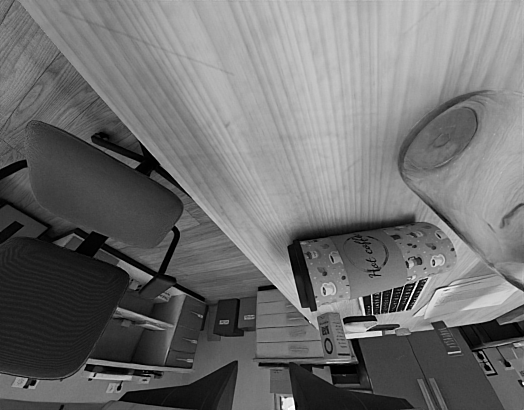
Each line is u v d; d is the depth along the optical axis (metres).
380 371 1.392
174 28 0.088
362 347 1.561
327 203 0.175
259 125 0.123
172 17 0.085
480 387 1.069
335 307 0.429
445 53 0.090
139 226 0.618
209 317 2.787
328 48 0.092
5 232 1.303
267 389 1.909
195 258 1.729
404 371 1.328
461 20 0.080
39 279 0.512
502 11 0.075
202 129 0.127
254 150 0.137
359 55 0.094
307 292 0.156
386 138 0.126
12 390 1.064
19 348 0.417
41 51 0.613
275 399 1.846
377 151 0.134
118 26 0.088
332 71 0.100
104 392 1.566
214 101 0.113
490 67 0.092
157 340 1.917
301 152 0.137
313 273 0.161
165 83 0.107
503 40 0.083
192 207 1.207
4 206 1.200
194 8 0.083
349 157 0.138
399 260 0.152
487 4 0.074
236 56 0.097
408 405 0.051
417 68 0.096
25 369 0.408
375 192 0.163
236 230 0.211
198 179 0.159
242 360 2.231
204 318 2.741
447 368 1.224
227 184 0.162
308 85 0.105
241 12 0.084
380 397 0.057
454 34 0.084
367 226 0.199
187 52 0.096
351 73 0.100
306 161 0.142
